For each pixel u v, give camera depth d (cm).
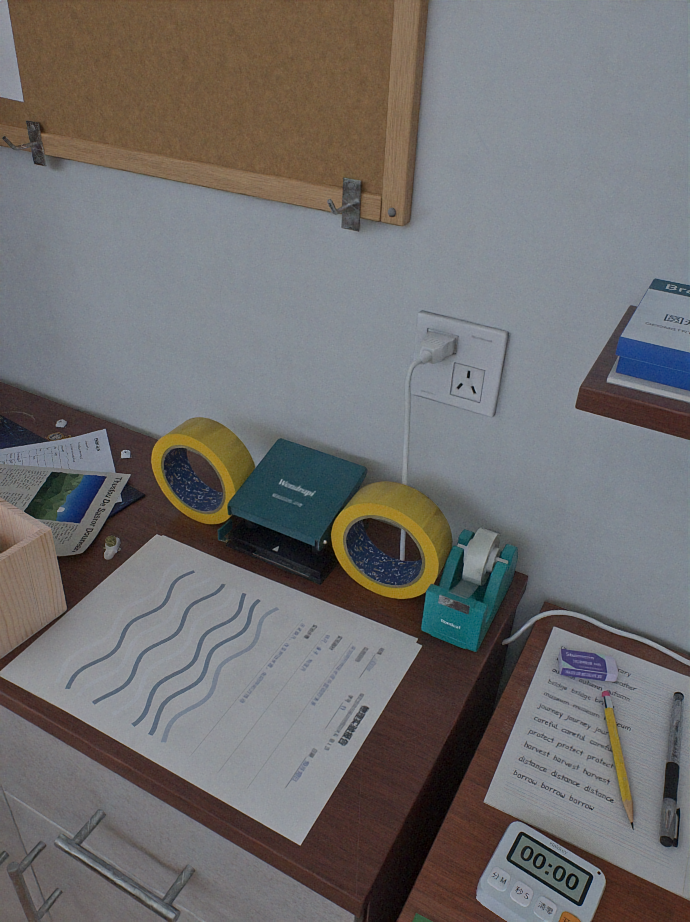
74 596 71.7
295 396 82.7
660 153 54.5
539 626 74.8
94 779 62.8
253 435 88.9
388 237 68.1
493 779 60.7
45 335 98.6
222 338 83.8
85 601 71.1
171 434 76.6
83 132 77.6
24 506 81.7
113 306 89.7
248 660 66.0
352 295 72.9
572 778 61.0
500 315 66.5
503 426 71.9
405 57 58.1
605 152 56.2
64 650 66.2
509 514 76.5
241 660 66.0
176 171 73.6
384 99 61.0
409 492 69.2
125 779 59.7
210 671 64.9
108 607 70.6
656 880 54.5
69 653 66.0
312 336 77.6
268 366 82.5
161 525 80.8
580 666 69.1
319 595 73.0
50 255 90.7
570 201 59.1
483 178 61.5
